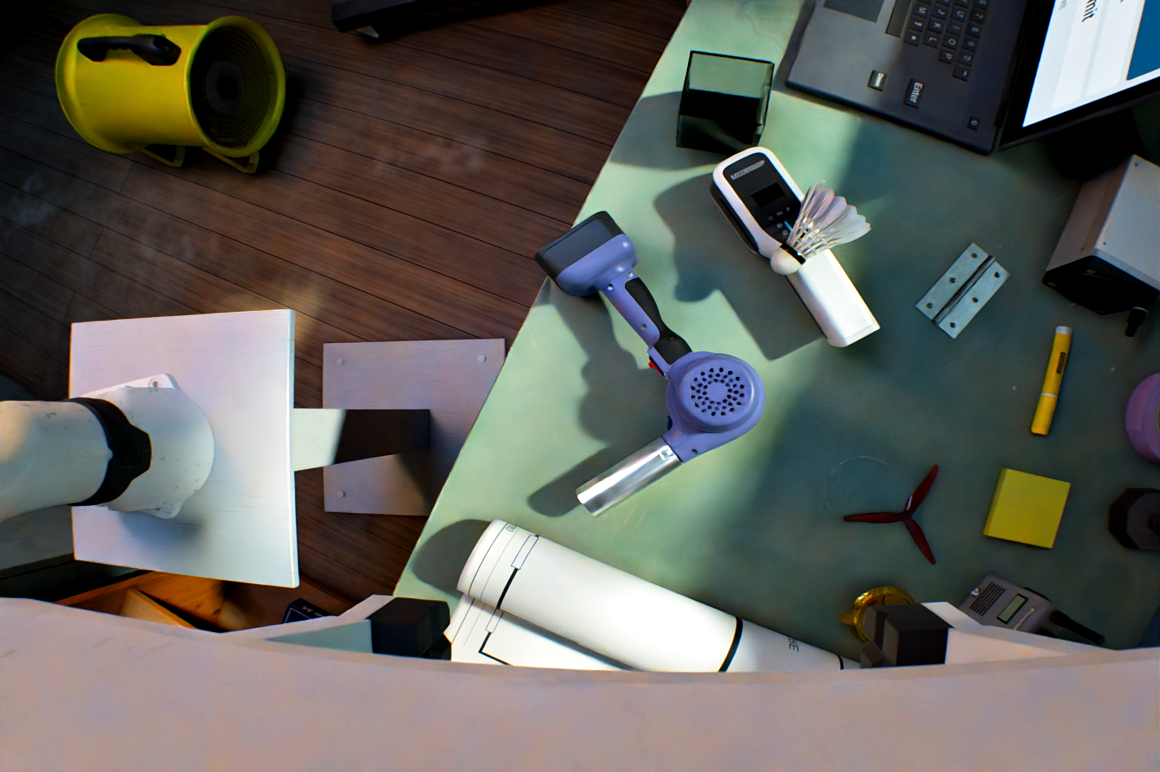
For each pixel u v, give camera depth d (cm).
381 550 143.2
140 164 157.6
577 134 141.1
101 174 159.6
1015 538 54.5
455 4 136.3
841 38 58.1
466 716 5.1
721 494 59.5
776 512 58.8
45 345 159.8
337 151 149.0
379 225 146.5
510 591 54.4
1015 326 56.3
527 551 55.7
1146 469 53.7
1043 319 55.9
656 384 60.7
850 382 58.3
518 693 5.6
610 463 61.0
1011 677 5.2
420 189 145.5
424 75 146.9
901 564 56.9
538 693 5.6
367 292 146.1
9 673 5.0
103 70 116.4
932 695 5.0
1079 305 55.4
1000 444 56.1
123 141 135.6
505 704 5.3
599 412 61.3
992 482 56.0
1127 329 48.0
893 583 56.9
